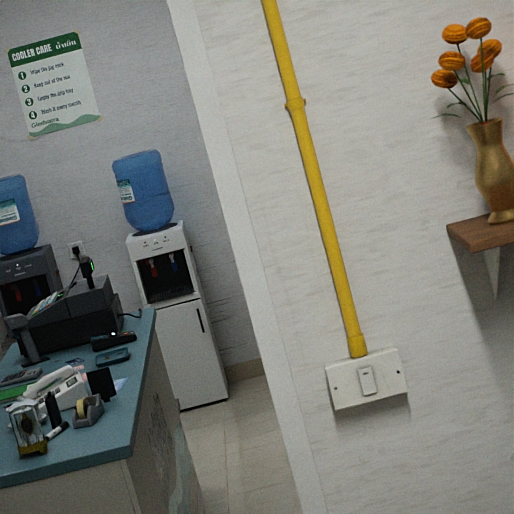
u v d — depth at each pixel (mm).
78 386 4319
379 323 2241
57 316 5282
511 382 2264
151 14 7666
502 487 2289
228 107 2182
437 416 2267
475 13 2175
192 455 6757
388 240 2222
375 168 2205
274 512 5659
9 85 7691
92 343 5095
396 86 2187
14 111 7713
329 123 2191
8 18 7637
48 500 3770
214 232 7855
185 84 7730
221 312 7922
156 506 4151
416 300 2238
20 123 7724
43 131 7733
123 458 3751
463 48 2182
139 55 7696
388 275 2230
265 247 2216
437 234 2224
